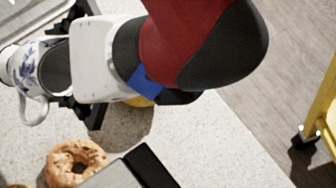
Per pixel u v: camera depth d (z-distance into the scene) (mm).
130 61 972
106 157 1271
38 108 1317
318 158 2275
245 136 1309
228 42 872
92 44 1056
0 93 1324
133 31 972
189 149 1298
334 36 2420
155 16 885
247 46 878
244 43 877
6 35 1361
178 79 925
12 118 1309
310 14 2445
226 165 1290
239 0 883
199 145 1301
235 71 886
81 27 1078
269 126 2306
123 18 1037
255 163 1293
